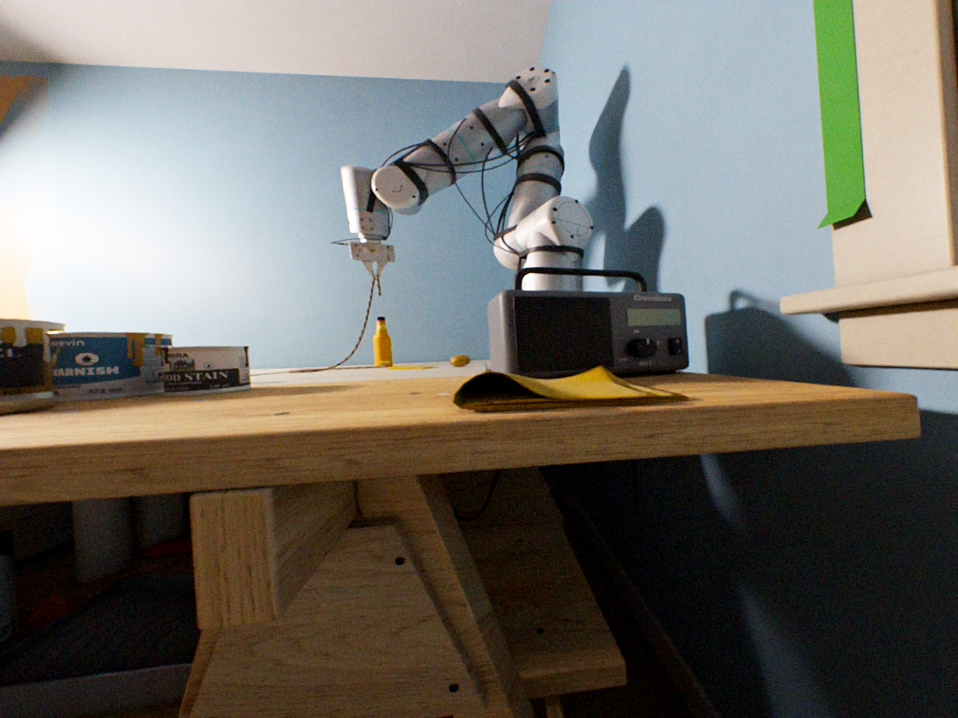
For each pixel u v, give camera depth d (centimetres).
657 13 45.8
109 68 110.5
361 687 21.6
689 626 48.1
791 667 31.7
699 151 39.4
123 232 110.6
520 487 77.0
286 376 63.7
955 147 18.5
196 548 13.5
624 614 65.7
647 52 48.8
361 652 21.6
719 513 40.2
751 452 34.7
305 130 116.7
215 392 31.6
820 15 24.3
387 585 21.8
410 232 120.1
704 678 45.4
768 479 32.9
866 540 24.6
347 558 21.6
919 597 21.8
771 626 33.7
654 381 27.8
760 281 32.2
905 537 22.3
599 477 82.2
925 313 19.8
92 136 109.9
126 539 52.2
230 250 113.9
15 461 13.1
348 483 21.8
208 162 113.4
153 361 33.4
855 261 23.2
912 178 19.9
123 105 110.9
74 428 16.5
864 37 21.8
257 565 13.8
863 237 22.6
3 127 107.3
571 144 86.4
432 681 22.0
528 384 20.3
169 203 112.1
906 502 22.1
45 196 108.3
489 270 122.9
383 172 58.8
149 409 22.4
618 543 72.8
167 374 30.4
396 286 119.4
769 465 32.6
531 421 15.2
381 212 73.5
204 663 21.8
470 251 122.2
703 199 39.3
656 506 55.2
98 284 109.7
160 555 55.4
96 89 110.1
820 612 28.5
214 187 113.5
